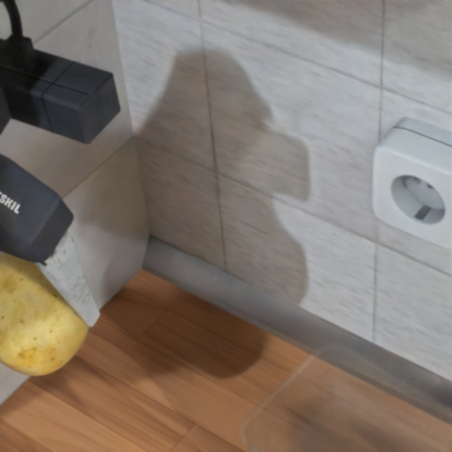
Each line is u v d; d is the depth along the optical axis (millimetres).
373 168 776
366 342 968
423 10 713
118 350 1018
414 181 786
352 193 863
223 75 868
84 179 956
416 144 756
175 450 941
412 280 884
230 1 813
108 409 974
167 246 1064
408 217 786
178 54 885
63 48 869
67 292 634
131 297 1062
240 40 832
